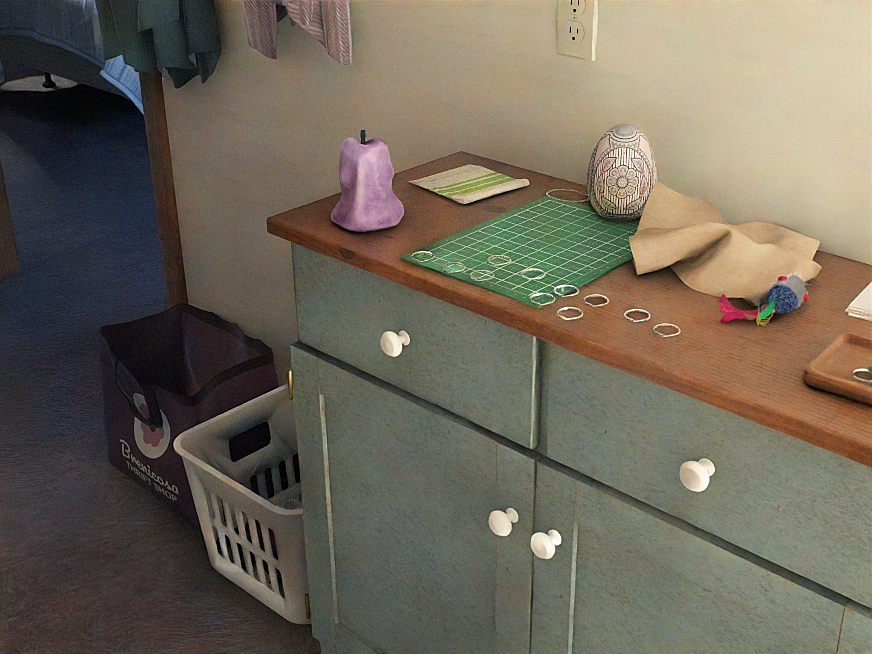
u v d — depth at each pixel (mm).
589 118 1721
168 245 2636
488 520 1481
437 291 1431
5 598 2185
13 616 2139
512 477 1468
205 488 2238
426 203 1669
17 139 4730
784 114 1504
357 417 1670
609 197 1557
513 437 1451
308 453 1775
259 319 2505
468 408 1492
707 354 1251
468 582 1618
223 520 2289
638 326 1312
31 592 2199
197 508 2189
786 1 1451
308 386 1715
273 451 2343
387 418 1608
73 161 4471
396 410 1588
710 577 1294
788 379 1200
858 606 1182
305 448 1776
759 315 1299
